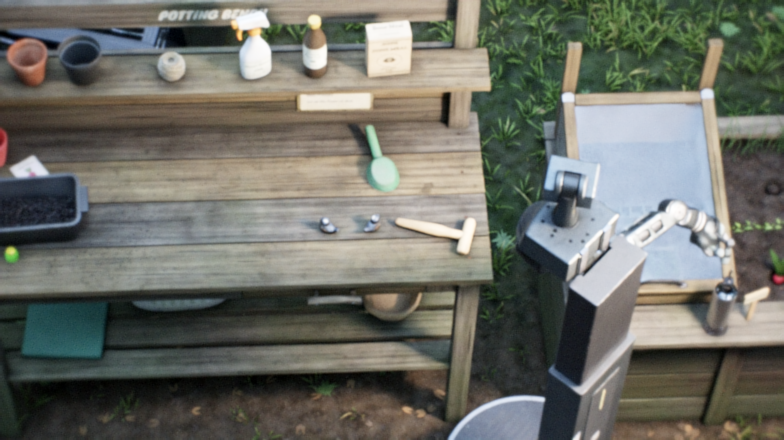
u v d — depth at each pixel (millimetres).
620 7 7065
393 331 5858
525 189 6595
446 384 5965
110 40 5922
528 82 6871
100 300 5408
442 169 5561
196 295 5413
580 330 4734
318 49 5176
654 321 5583
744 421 6068
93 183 5499
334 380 6136
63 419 6029
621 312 4817
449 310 5908
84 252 5361
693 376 5865
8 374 5736
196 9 5213
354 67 5303
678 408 6019
